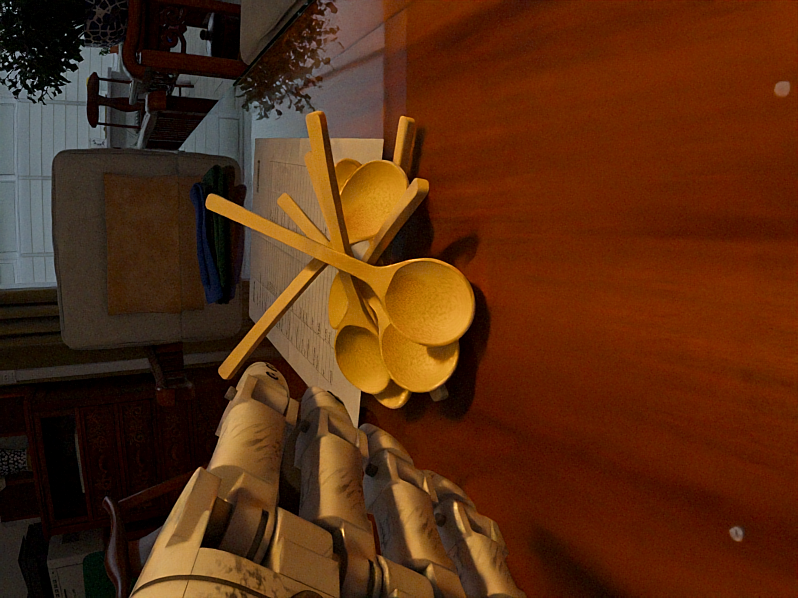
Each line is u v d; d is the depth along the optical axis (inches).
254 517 2.86
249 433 3.73
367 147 12.58
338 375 14.93
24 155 212.02
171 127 62.07
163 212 64.25
